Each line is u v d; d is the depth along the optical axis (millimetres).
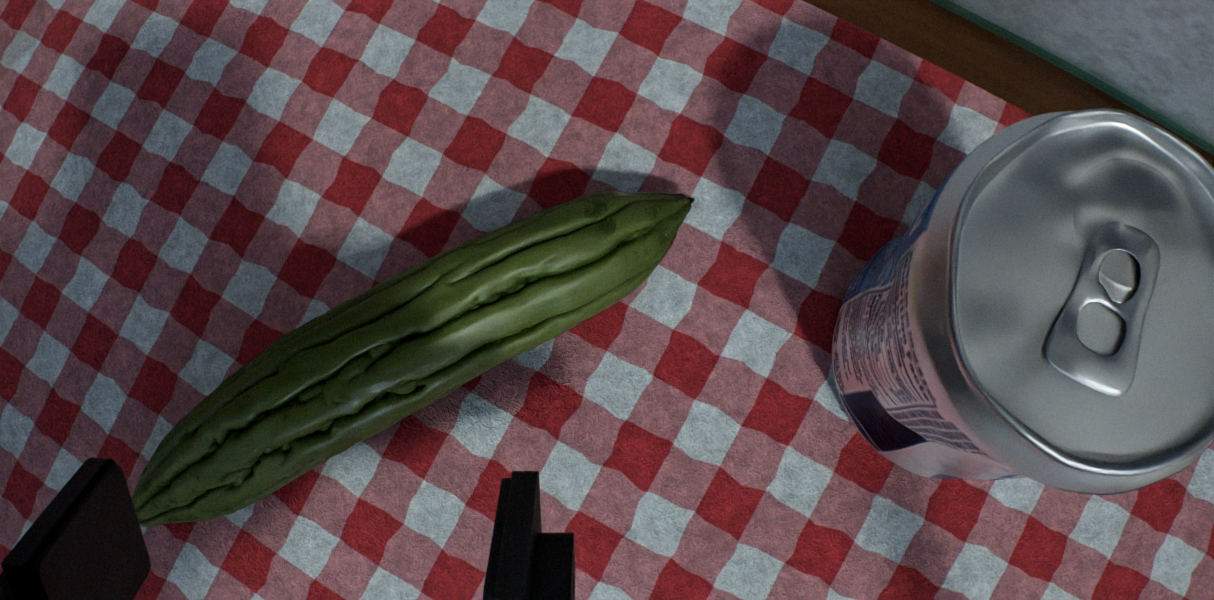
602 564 253
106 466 176
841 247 260
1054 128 148
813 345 256
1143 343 141
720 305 261
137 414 277
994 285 146
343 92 287
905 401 182
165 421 276
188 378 277
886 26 279
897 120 264
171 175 290
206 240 284
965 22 276
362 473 265
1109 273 144
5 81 307
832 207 262
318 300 276
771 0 275
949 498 244
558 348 265
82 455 277
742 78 272
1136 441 139
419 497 262
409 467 264
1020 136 150
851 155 264
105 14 306
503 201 274
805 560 246
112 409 279
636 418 259
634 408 259
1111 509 237
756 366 257
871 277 209
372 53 288
